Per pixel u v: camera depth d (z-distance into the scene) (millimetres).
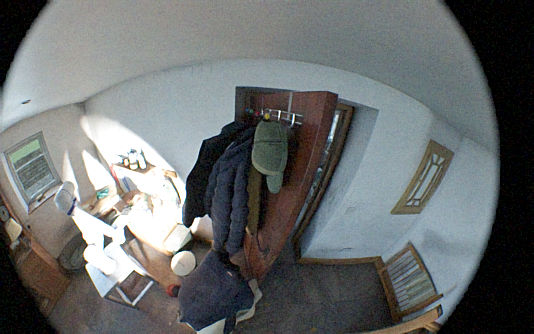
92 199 1340
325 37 287
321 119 278
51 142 667
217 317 493
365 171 752
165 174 1181
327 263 1378
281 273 1365
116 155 1325
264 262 737
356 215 940
